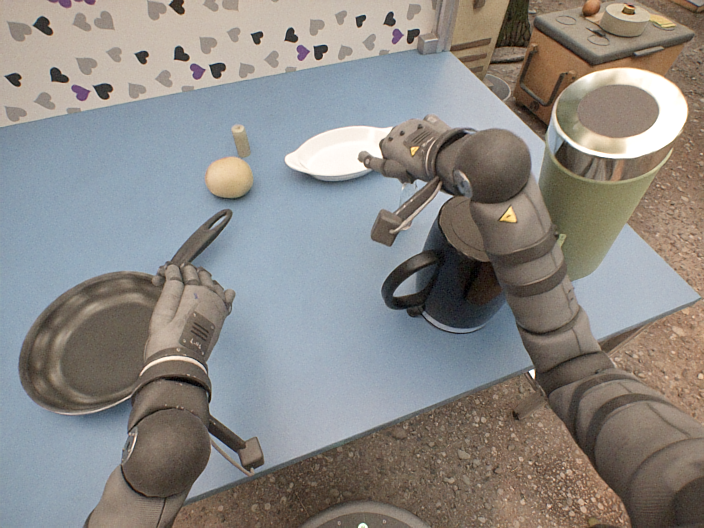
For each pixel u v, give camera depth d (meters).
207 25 0.836
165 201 0.715
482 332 0.566
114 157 0.786
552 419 1.175
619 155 0.297
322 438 0.482
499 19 1.316
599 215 0.367
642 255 0.648
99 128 0.842
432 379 0.526
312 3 0.874
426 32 1.021
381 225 0.357
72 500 0.442
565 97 0.332
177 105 0.891
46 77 0.805
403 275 0.477
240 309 0.586
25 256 0.642
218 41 0.867
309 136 0.826
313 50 0.956
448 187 0.367
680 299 0.599
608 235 0.405
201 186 0.738
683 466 0.209
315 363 0.538
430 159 0.382
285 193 0.728
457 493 1.060
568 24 1.733
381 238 0.363
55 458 0.467
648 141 0.295
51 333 0.542
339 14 0.912
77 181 0.746
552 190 0.377
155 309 0.392
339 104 0.895
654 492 0.214
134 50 0.824
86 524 0.295
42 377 0.505
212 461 0.467
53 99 0.840
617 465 0.261
